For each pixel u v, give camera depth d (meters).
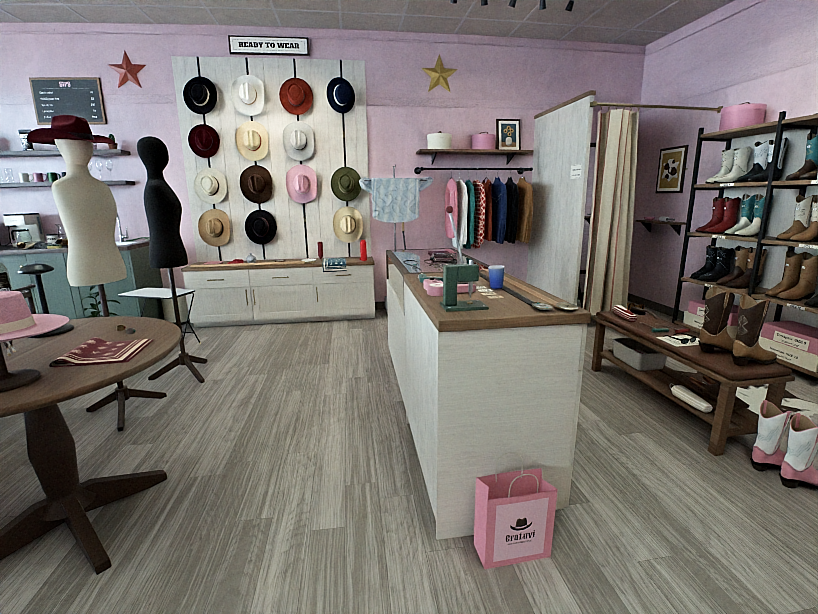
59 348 1.544
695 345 2.333
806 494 1.776
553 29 4.273
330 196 4.583
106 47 3.942
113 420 2.487
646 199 4.862
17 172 4.085
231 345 3.799
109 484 1.745
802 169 2.941
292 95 4.148
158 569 1.459
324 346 3.750
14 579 1.404
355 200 4.633
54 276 3.854
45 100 3.956
